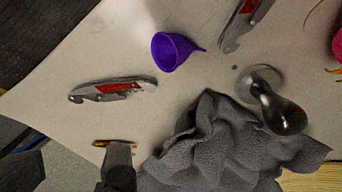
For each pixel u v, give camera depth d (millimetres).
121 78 239
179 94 260
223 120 264
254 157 240
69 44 216
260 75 232
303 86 258
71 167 478
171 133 304
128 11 198
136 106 271
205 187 283
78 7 1068
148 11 198
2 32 1152
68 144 313
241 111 260
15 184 80
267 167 314
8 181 78
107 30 208
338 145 325
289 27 211
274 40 219
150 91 235
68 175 497
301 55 231
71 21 1113
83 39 213
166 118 285
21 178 83
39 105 265
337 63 240
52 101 262
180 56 185
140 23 205
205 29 211
